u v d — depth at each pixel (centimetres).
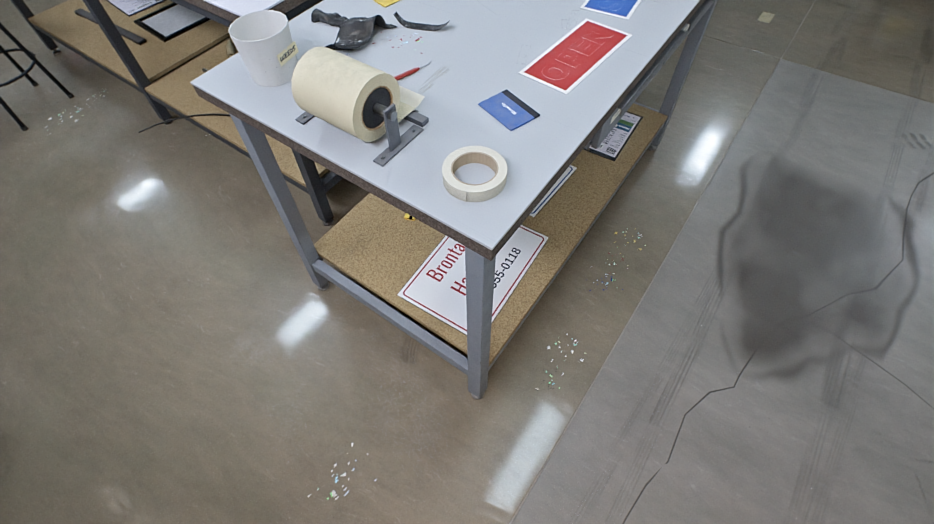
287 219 144.4
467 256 91.6
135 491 141.1
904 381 151.0
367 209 175.0
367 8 121.5
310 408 153.6
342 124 84.1
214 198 208.9
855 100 229.7
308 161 169.0
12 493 142.1
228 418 152.6
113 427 152.4
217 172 218.2
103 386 160.5
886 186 197.7
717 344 160.6
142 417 153.9
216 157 224.1
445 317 148.1
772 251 181.3
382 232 168.5
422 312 149.6
